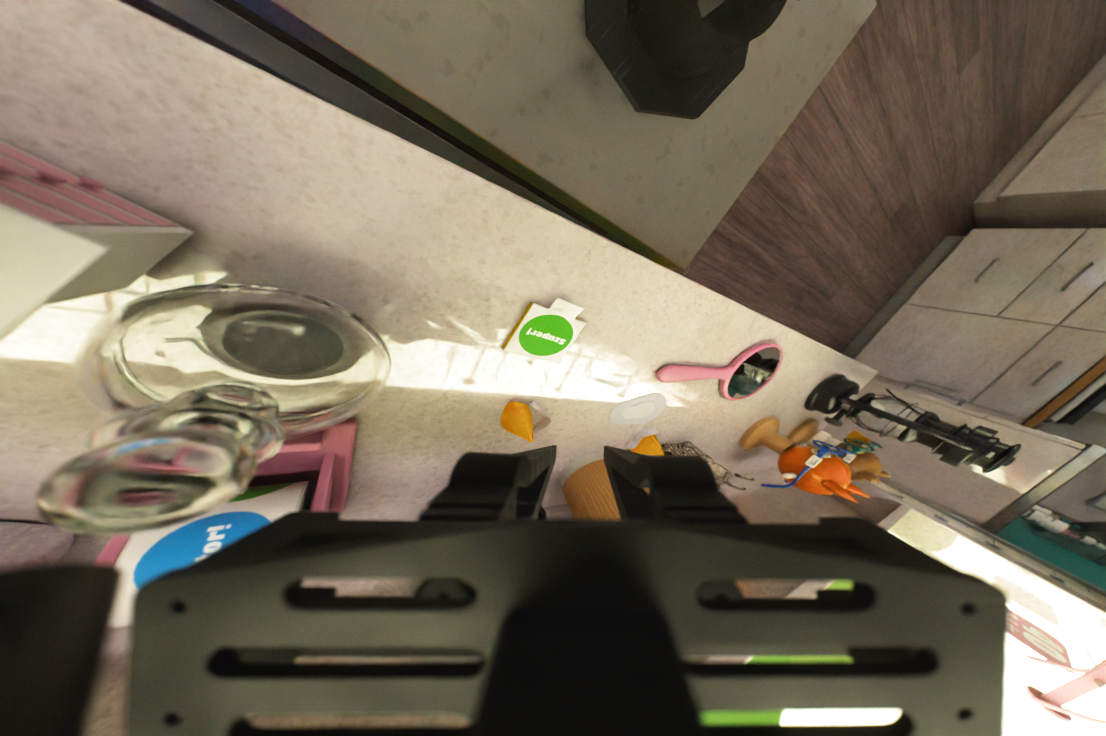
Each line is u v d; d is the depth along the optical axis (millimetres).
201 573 51
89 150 109
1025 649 406
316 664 54
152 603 51
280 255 146
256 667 53
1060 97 1398
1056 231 1350
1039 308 1339
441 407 232
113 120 108
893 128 1009
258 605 51
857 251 1329
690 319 308
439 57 249
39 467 148
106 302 130
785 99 411
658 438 413
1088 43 1259
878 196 1178
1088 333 1235
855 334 1837
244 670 52
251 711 51
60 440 146
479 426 259
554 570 52
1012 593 500
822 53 399
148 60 105
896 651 59
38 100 100
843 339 1795
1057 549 934
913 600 54
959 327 1508
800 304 1355
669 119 357
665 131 362
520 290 210
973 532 849
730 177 439
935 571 55
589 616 52
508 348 224
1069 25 1136
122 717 149
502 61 267
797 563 53
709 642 53
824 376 572
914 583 54
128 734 50
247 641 51
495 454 100
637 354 301
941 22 862
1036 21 1041
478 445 271
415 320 190
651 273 254
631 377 316
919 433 479
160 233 106
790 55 381
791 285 1241
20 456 143
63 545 158
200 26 297
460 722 183
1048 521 837
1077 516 1437
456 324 203
